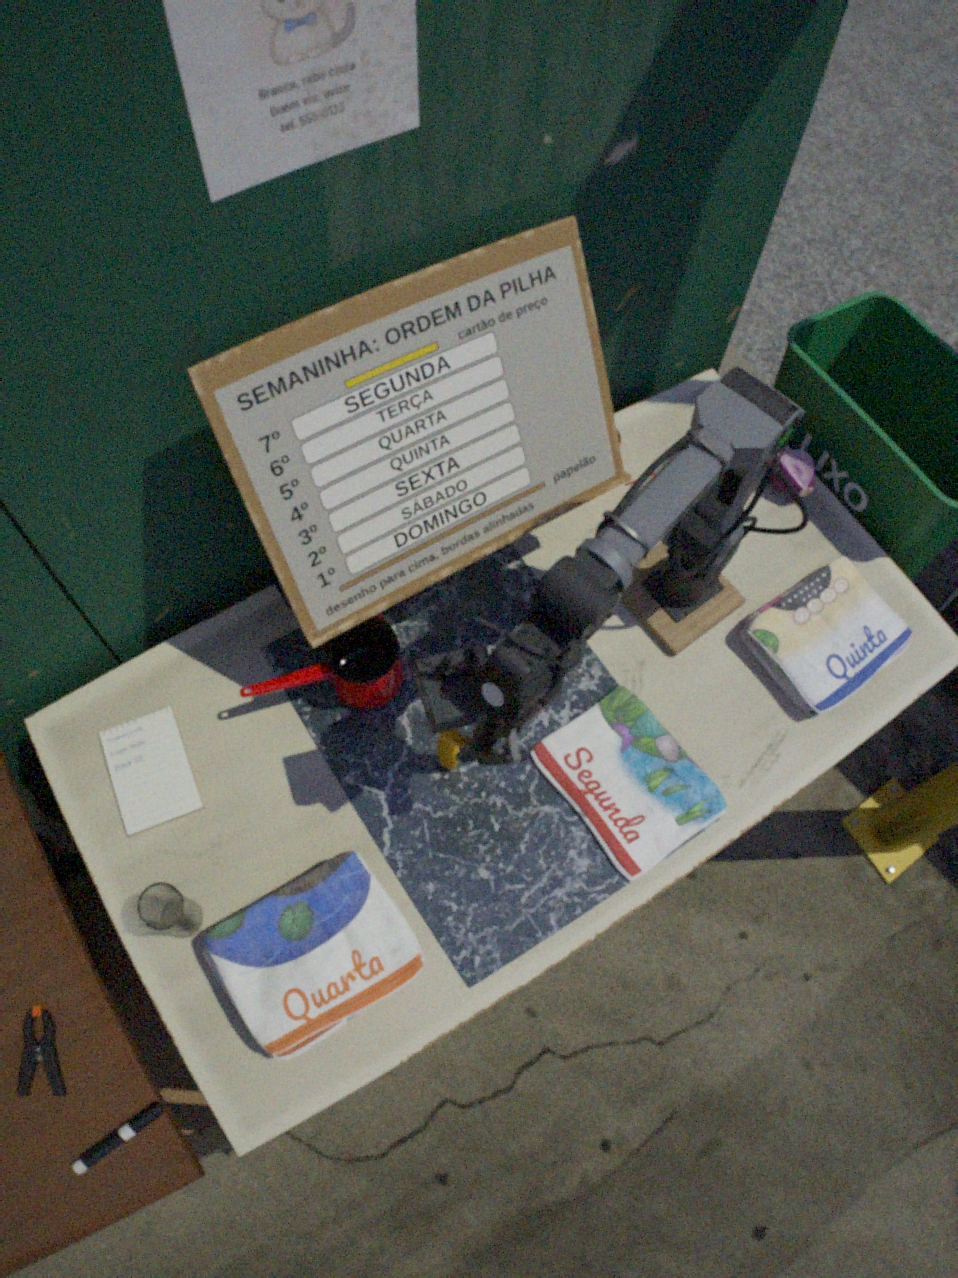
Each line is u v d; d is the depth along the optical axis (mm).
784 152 1065
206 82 589
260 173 692
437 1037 948
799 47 898
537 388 974
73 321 703
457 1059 1614
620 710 1119
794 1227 1475
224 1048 927
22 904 982
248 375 804
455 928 1003
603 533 757
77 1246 1393
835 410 1227
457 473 974
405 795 1071
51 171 575
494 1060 1616
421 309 860
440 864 1036
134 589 1069
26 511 849
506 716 762
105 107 558
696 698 1147
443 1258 1439
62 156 571
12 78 496
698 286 1238
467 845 1048
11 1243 801
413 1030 950
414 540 987
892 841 1769
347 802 1065
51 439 796
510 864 1040
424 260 898
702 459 769
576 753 1090
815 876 1802
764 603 1216
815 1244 1459
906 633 1162
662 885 1037
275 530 894
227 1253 1417
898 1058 1629
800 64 926
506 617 1185
